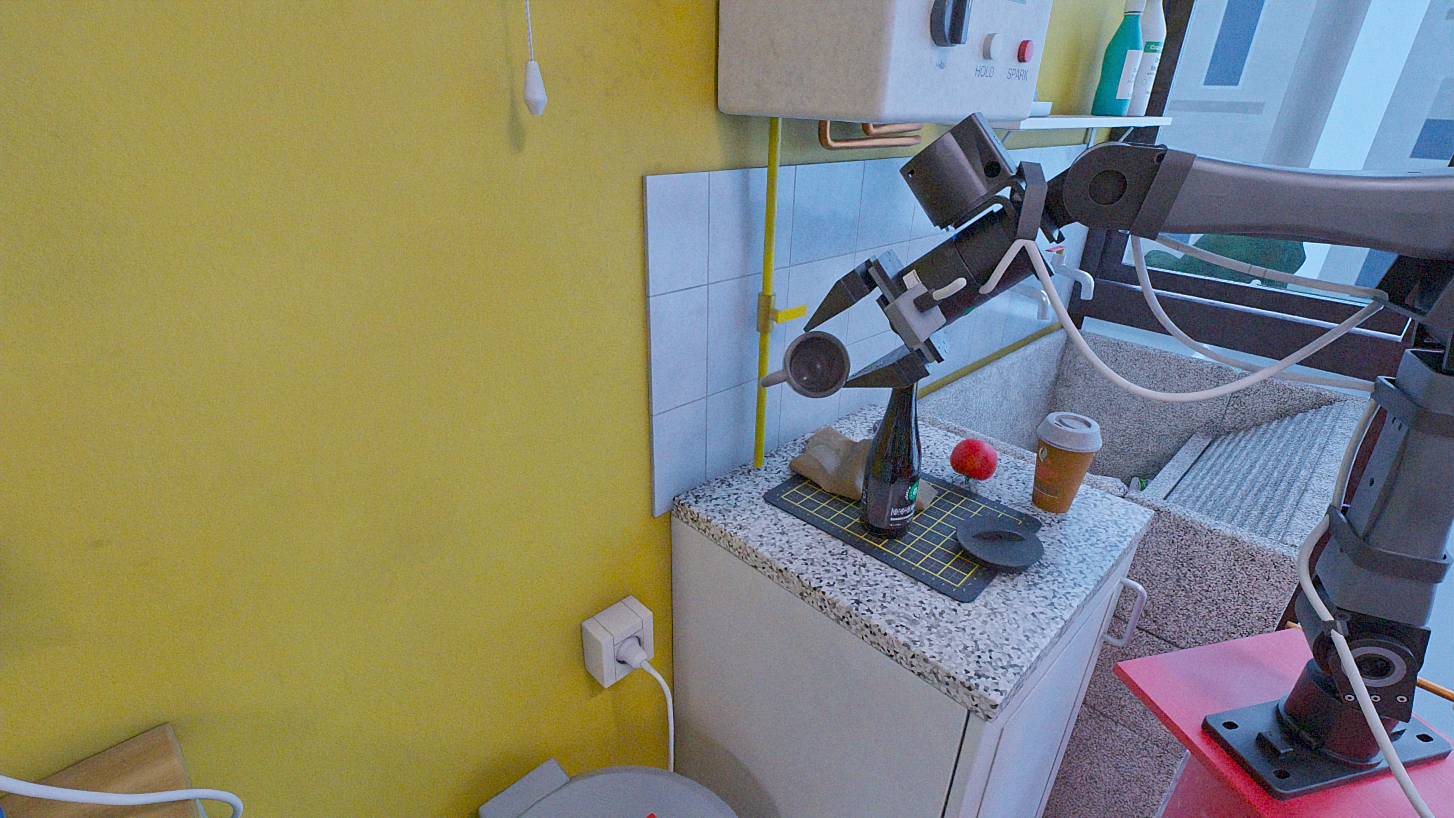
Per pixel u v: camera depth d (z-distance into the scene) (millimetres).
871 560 788
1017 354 1531
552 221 653
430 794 781
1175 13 1449
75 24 396
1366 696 473
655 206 723
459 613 726
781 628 809
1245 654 670
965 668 642
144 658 529
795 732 850
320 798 681
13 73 386
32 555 461
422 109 541
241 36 450
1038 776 986
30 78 391
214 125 455
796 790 886
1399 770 446
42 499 455
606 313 734
